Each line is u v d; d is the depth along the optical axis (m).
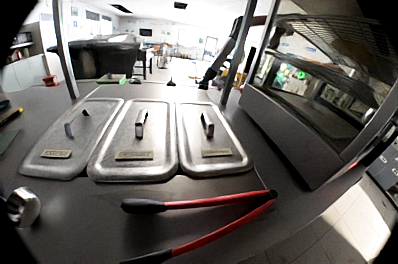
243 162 0.266
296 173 0.269
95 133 0.238
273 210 0.187
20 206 0.063
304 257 0.684
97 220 0.125
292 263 0.655
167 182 0.198
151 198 0.171
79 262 0.079
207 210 0.174
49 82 0.461
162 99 0.430
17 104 0.238
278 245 0.780
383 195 1.291
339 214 1.016
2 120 0.156
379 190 1.401
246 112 0.496
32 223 0.075
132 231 0.129
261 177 0.243
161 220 0.150
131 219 0.141
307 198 0.214
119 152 0.216
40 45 1.470
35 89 0.344
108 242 0.110
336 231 0.849
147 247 0.119
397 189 1.176
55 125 0.221
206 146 0.284
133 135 0.264
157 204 0.141
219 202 0.168
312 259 0.661
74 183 0.150
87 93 0.384
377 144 0.300
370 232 0.763
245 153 0.286
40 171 0.134
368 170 1.726
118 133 0.259
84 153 0.193
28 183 0.112
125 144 0.239
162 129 0.302
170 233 0.139
